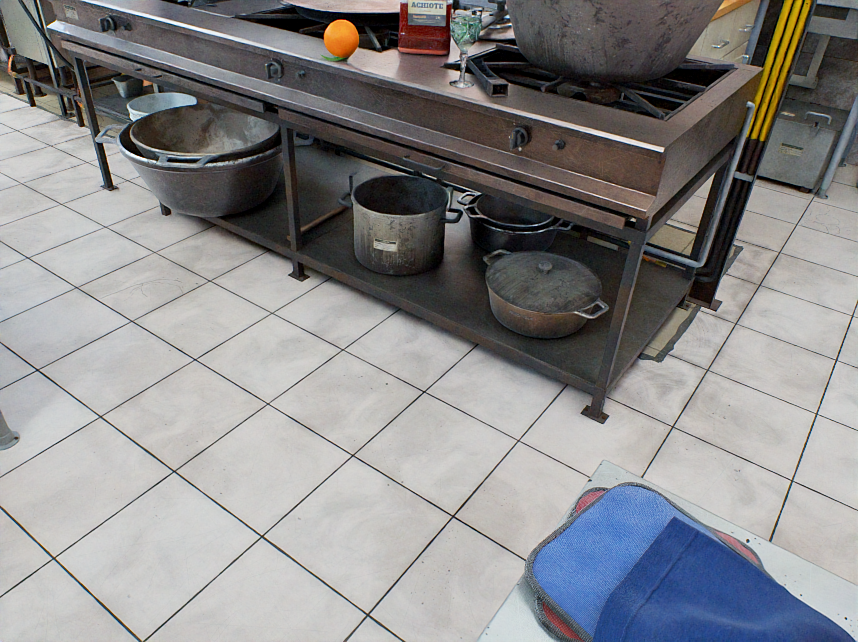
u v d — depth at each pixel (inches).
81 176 126.45
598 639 19.56
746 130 80.75
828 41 138.44
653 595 20.70
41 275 98.56
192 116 112.45
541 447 74.35
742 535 23.78
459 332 84.93
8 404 76.68
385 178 97.84
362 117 76.14
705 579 21.22
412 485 69.32
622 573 21.57
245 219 105.00
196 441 73.15
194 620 56.68
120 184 124.29
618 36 64.39
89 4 96.43
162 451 71.81
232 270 101.63
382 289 90.32
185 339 87.58
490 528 65.36
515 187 68.08
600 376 75.01
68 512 65.04
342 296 97.05
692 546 22.16
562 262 86.08
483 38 85.26
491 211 104.88
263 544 62.95
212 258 104.24
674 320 95.27
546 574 21.48
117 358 83.97
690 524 23.21
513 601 21.39
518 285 81.35
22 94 162.40
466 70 79.83
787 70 78.86
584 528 22.91
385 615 57.68
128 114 135.90
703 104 67.57
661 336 92.04
